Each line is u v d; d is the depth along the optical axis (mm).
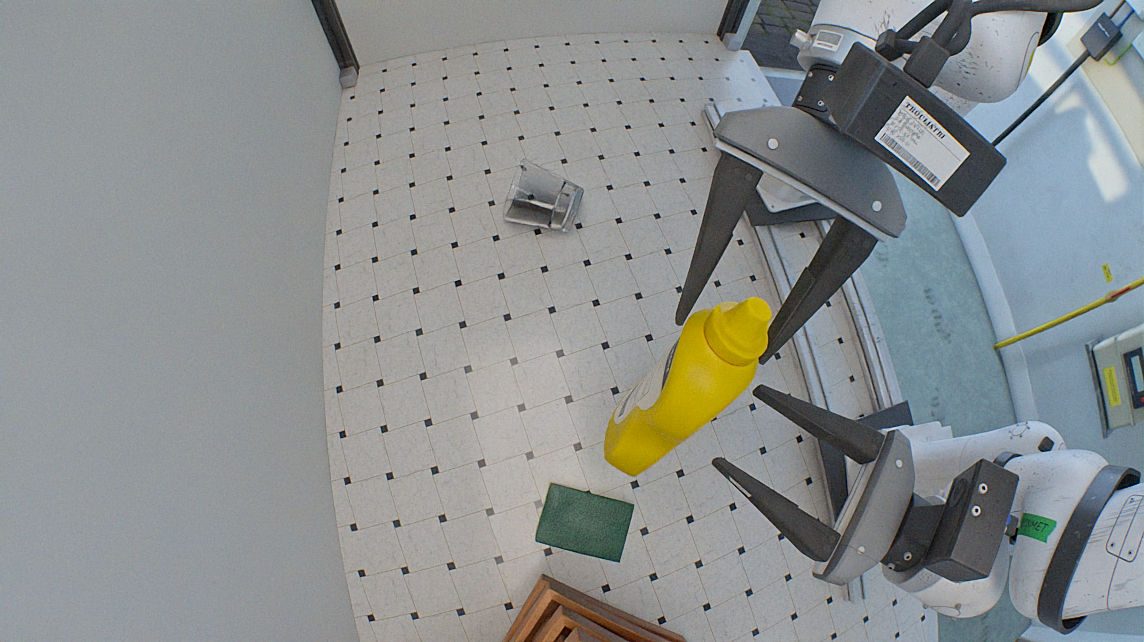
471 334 552
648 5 706
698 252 252
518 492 495
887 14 147
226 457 292
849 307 586
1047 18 118
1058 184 1005
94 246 171
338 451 493
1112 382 751
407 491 485
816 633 446
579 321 566
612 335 563
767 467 519
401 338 544
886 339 1403
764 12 2021
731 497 505
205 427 273
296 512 382
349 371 526
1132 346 663
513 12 679
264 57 397
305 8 498
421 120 661
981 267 1500
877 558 235
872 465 276
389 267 575
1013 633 1004
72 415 141
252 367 361
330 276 565
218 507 264
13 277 103
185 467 238
